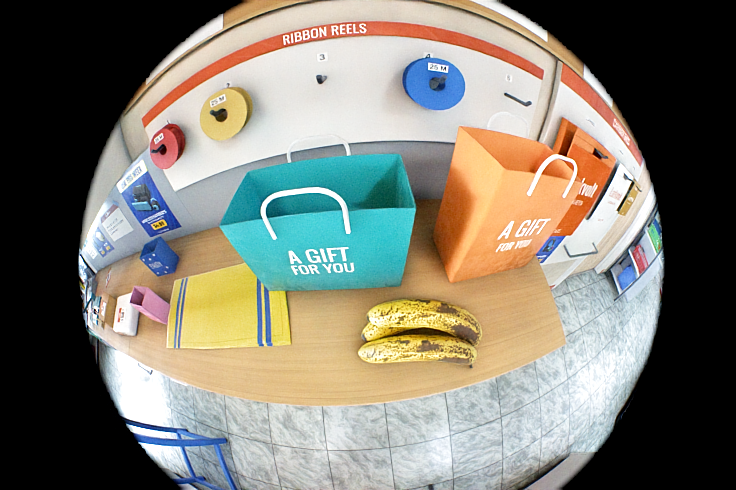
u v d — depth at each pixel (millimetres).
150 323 324
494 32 140
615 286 1243
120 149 140
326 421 954
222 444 768
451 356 257
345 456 836
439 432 897
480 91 256
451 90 228
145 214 354
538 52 137
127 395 644
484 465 719
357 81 251
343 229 252
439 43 184
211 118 207
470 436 857
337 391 291
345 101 280
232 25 90
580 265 1233
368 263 315
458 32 165
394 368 309
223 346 316
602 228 623
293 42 167
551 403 852
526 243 313
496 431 843
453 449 824
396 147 378
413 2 117
